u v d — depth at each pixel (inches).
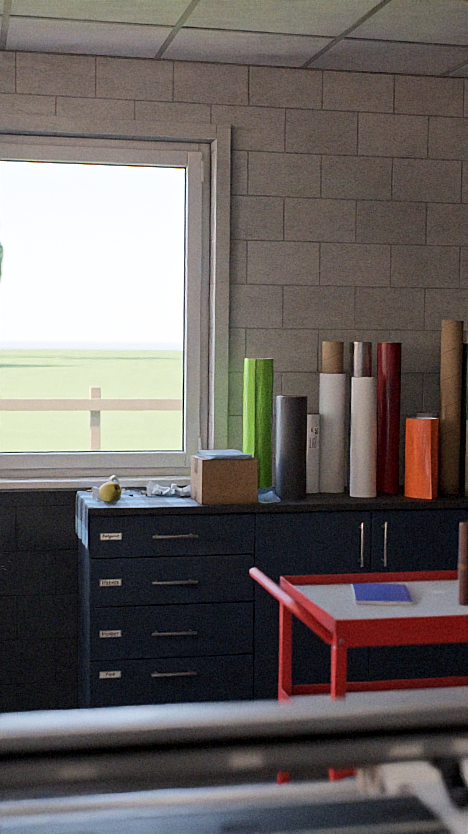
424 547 185.24
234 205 194.40
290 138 195.62
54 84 187.05
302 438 183.88
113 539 174.78
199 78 191.80
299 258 197.31
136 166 194.88
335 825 57.89
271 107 194.60
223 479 178.26
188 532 177.14
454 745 59.10
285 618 135.81
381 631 116.95
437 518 185.38
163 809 59.57
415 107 199.78
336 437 192.77
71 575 192.83
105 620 175.38
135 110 189.98
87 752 55.22
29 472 194.00
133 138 193.07
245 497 179.32
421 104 199.97
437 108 200.61
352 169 198.20
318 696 136.99
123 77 189.23
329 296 198.83
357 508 181.62
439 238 202.24
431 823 58.29
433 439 188.11
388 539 183.90
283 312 197.35
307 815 59.06
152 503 178.30
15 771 54.60
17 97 185.99
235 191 194.28
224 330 194.96
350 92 197.24
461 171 202.27
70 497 191.94
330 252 198.36
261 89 194.05
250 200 194.90
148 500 181.47
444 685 141.63
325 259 198.26
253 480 179.48
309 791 70.44
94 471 196.24
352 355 194.17
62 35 175.54
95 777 58.38
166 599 177.11
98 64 188.27
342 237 198.62
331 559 182.16
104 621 175.36
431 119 200.52
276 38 175.73
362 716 58.01
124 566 175.44
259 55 186.51
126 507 174.17
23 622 191.70
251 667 180.62
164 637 177.44
